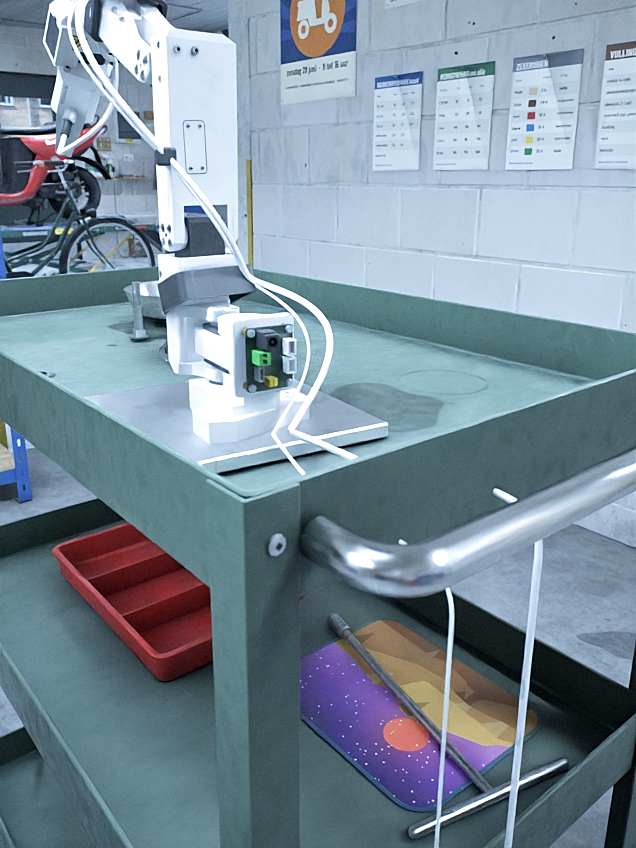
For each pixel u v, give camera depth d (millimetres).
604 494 366
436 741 678
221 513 313
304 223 2810
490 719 706
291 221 2870
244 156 3037
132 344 789
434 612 862
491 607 1700
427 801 614
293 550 321
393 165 2392
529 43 1944
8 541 1006
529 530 328
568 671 725
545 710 720
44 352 754
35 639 830
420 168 2313
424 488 376
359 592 923
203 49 475
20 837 962
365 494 349
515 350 706
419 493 375
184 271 498
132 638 788
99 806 555
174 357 534
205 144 493
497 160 2086
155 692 745
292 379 471
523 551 1953
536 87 1945
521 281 2095
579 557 1922
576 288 1964
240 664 324
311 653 803
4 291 928
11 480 2207
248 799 342
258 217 3038
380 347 775
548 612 1681
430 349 766
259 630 318
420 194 2331
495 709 719
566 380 651
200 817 600
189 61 472
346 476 337
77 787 595
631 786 666
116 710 720
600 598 1736
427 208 2319
